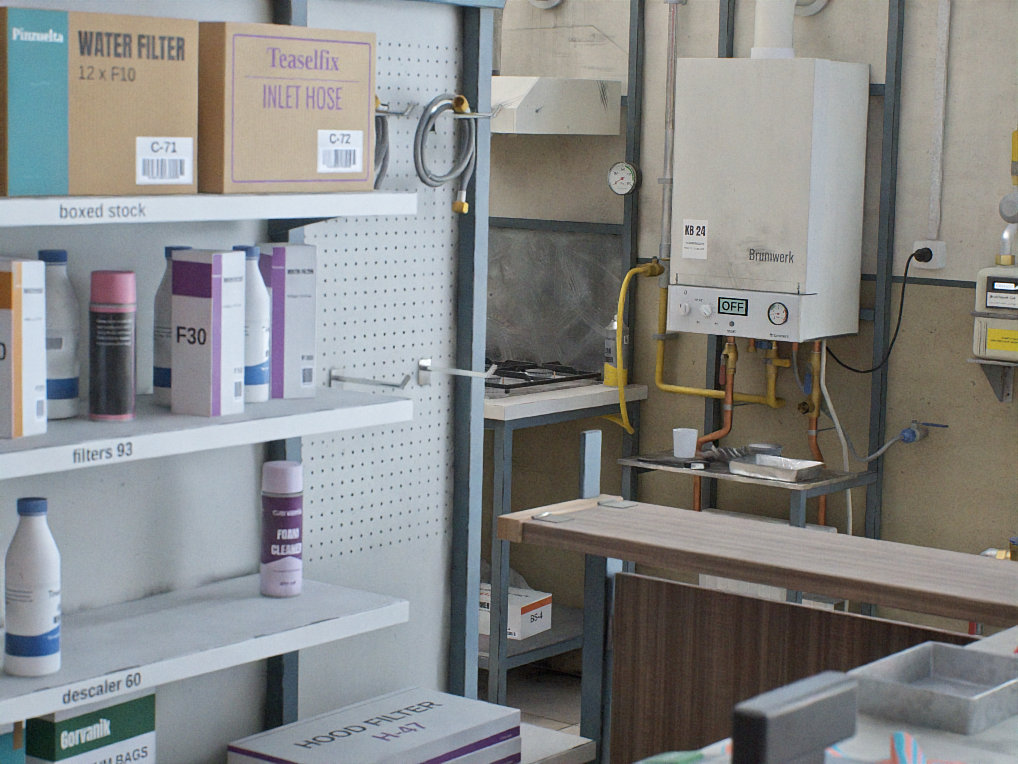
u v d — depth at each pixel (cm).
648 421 606.8
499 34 591.3
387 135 359.5
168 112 291.2
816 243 535.5
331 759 336.2
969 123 539.0
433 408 386.0
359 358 369.0
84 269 318.8
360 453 371.5
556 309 620.8
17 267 280.0
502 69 629.0
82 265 318.4
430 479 387.2
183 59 292.4
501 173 632.3
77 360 301.8
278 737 347.3
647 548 343.4
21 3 305.1
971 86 537.8
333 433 365.5
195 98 294.9
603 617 381.1
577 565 626.4
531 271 625.3
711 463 557.2
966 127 539.5
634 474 560.5
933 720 238.8
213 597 335.2
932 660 260.9
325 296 360.7
